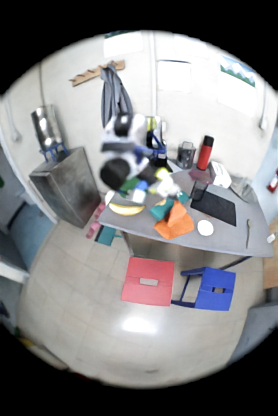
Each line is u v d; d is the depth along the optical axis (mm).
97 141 876
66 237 1207
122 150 194
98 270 974
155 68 287
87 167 1081
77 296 774
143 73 339
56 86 367
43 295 686
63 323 527
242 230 396
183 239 402
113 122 193
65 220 1256
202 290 461
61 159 772
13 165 530
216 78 214
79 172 988
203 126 541
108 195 1065
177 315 663
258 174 1252
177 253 1069
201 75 244
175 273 938
